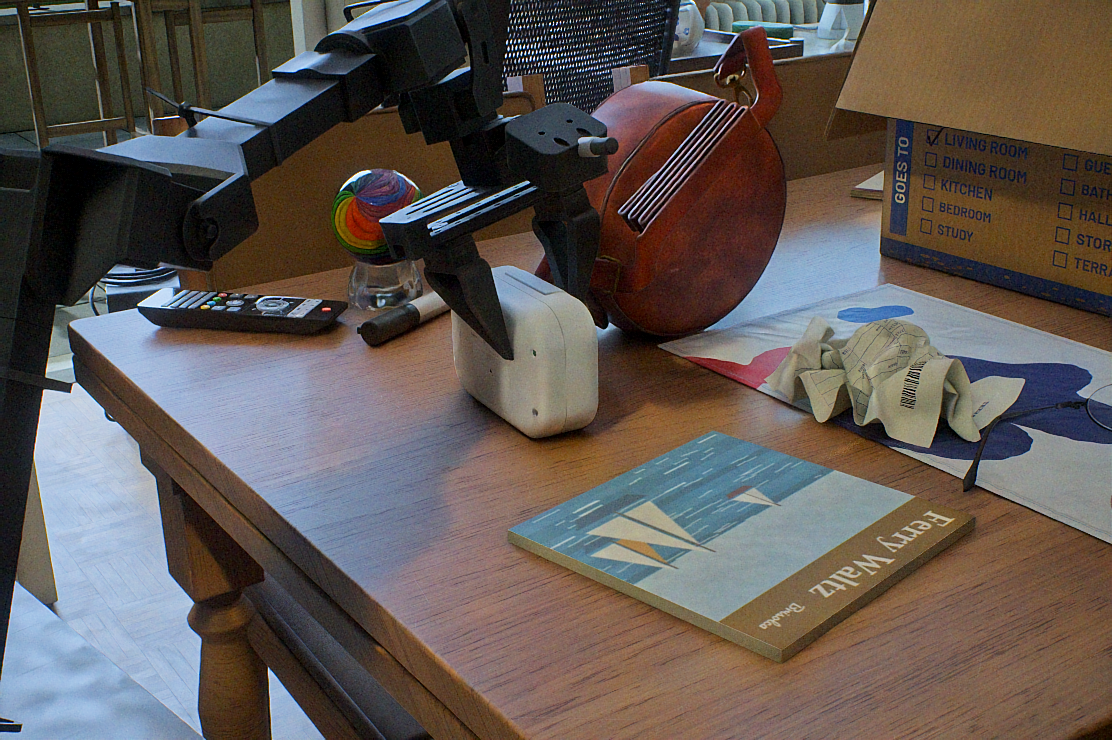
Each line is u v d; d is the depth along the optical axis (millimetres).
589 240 886
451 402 965
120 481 2632
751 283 1103
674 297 1056
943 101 1101
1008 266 1168
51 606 2197
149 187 547
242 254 1318
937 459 855
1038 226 1135
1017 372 991
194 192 580
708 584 705
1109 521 773
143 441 1021
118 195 539
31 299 536
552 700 625
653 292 1042
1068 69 1025
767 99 1015
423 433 915
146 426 1009
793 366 936
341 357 1056
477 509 808
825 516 773
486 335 883
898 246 1262
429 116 825
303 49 3240
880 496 795
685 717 611
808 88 1639
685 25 2736
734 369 1009
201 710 1242
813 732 598
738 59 1049
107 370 1065
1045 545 752
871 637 669
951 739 592
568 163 767
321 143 1338
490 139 819
